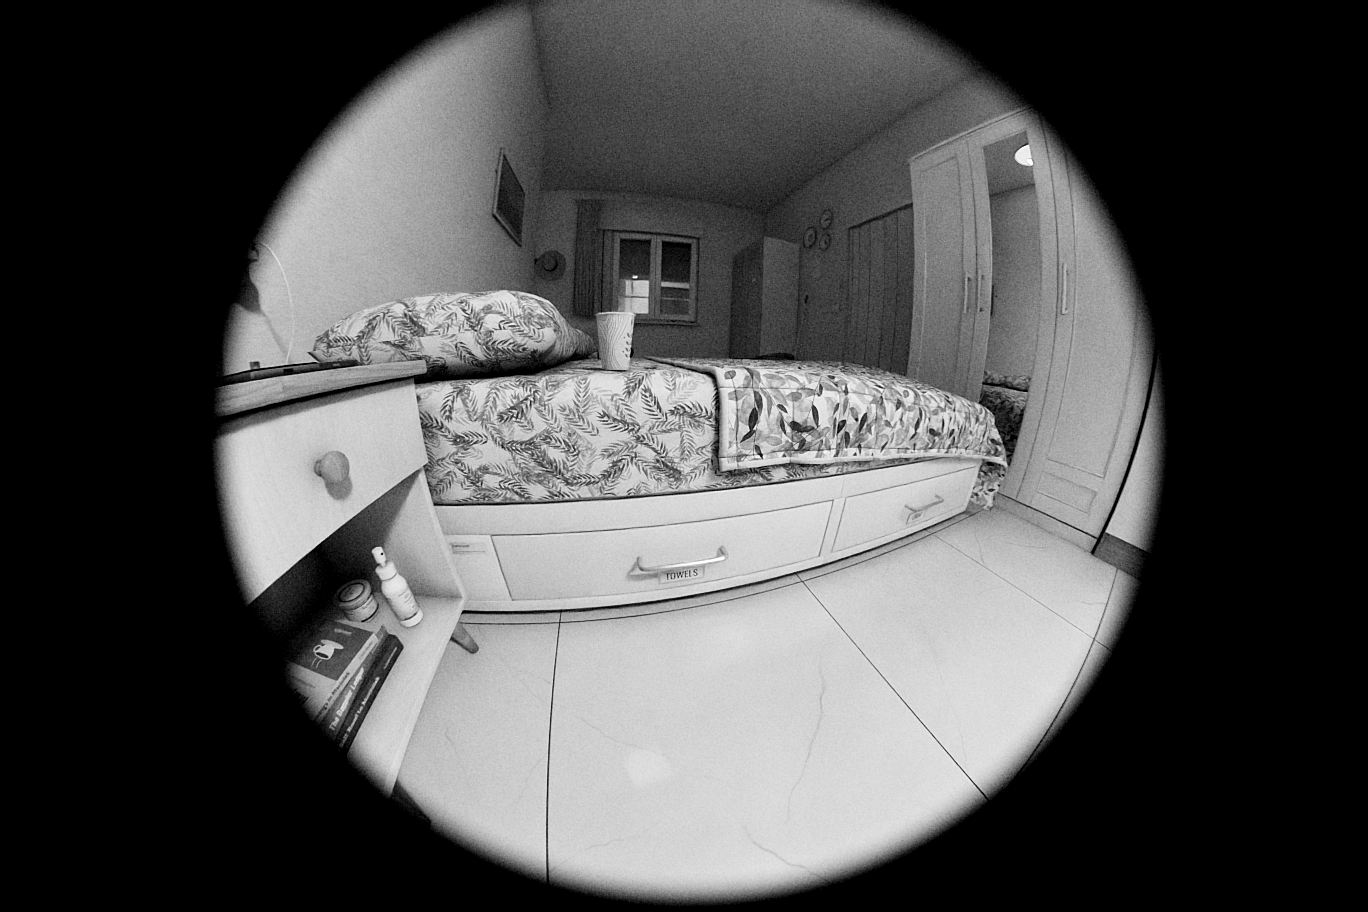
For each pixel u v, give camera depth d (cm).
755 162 245.3
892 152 157.9
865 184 194.8
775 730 33.4
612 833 18.4
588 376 45.2
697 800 23.5
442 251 75.5
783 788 24.4
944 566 66.9
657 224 336.4
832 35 84.4
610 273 346.2
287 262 22.8
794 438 53.0
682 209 340.3
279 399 11.0
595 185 293.9
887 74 101.9
